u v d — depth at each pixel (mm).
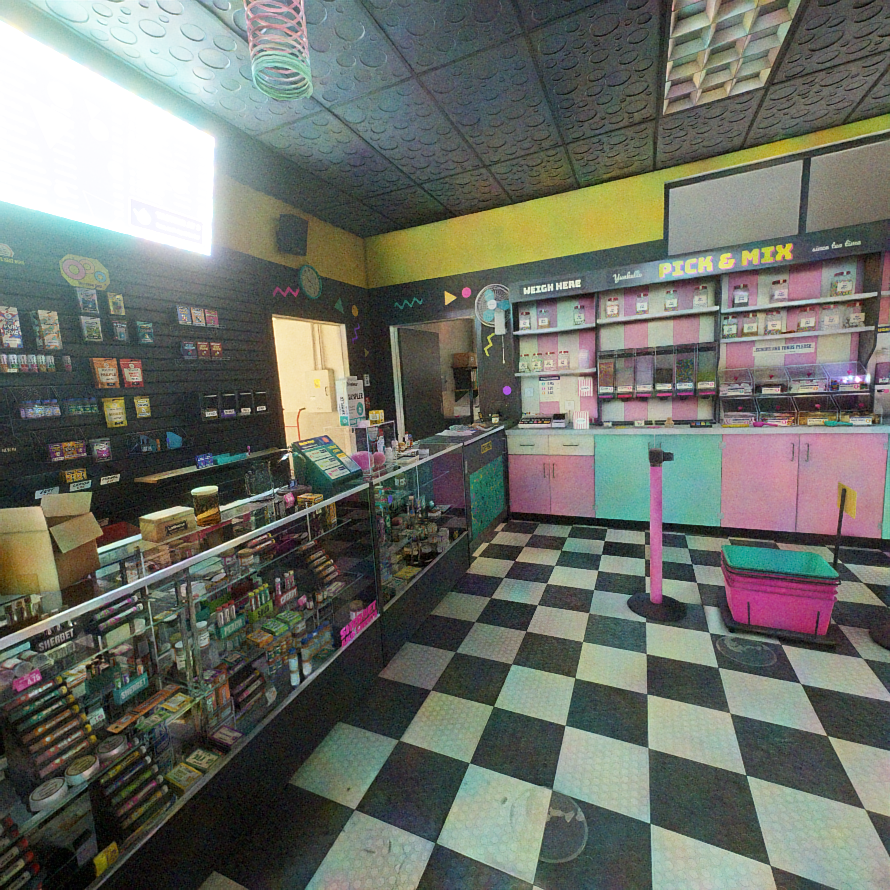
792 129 3410
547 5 2098
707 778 1568
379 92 2617
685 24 2307
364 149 3225
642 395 3893
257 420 3698
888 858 1316
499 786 1575
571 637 2406
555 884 1278
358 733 1846
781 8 2301
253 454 3542
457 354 7132
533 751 1708
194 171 2743
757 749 1673
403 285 5018
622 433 3755
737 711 1852
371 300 5212
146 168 2508
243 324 3573
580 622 2542
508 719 1869
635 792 1529
